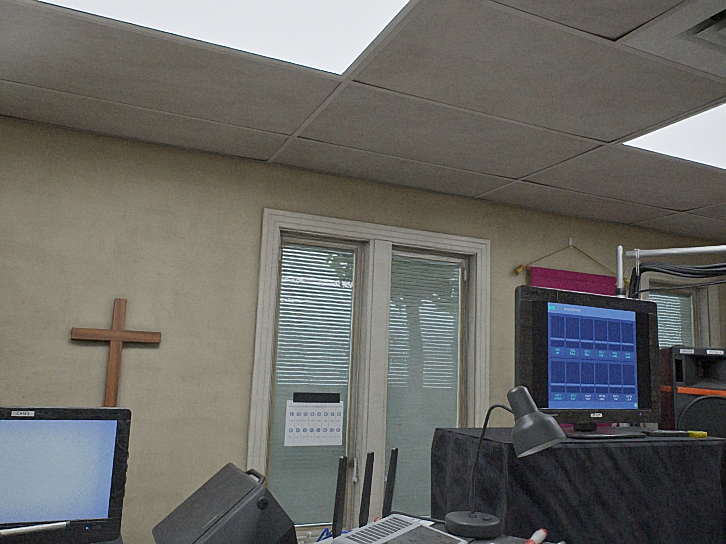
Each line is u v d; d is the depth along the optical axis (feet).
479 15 5.568
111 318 8.735
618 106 7.319
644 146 8.593
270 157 9.714
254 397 9.365
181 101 7.694
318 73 6.778
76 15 5.826
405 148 9.029
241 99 7.563
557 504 5.968
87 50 6.493
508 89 6.986
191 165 9.480
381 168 9.997
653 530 6.436
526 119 7.821
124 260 8.904
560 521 5.951
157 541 5.565
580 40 5.912
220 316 9.374
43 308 8.396
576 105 7.334
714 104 7.168
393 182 10.751
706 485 6.838
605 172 9.736
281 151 9.384
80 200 8.761
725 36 5.812
